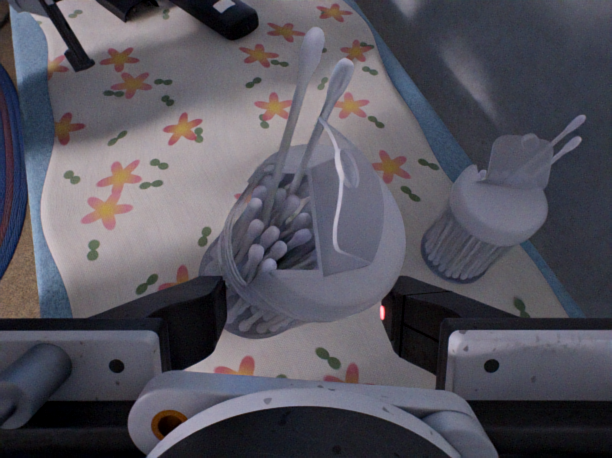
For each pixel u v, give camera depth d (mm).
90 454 78
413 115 416
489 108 471
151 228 336
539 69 397
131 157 371
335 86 104
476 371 83
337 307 125
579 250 414
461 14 470
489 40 443
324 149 142
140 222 338
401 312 136
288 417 52
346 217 136
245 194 148
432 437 57
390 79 438
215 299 140
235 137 389
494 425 77
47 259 319
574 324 88
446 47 508
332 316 128
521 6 396
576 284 430
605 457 77
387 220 143
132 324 88
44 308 302
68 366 81
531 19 390
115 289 309
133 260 322
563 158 401
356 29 479
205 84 421
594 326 87
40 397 73
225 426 53
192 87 418
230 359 290
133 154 372
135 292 309
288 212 140
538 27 386
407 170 381
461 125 523
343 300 126
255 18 453
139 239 331
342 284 128
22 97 401
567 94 378
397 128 406
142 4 479
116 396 84
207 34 460
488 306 124
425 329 130
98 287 309
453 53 500
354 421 52
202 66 434
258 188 134
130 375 83
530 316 318
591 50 347
